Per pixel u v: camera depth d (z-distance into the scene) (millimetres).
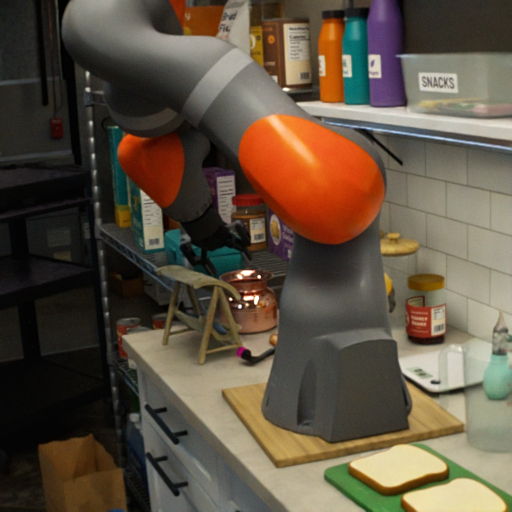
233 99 1315
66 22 1328
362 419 1325
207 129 1352
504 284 1689
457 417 1421
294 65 2046
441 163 1832
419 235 1949
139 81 1339
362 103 1782
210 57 1322
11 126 5663
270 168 1281
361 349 1301
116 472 2574
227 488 1484
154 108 1503
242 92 1315
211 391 1593
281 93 1326
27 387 3660
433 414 1404
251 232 2314
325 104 1845
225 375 1668
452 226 1827
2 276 3535
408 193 1967
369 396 1320
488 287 1739
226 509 1500
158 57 1317
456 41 1737
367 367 1309
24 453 3488
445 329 1777
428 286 1740
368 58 1699
